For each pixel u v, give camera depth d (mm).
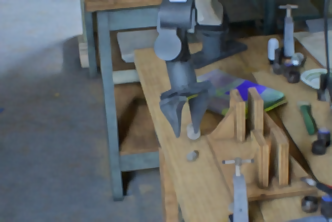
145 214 3367
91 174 3664
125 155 3384
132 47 4238
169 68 1845
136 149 3379
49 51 4939
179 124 1859
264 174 1719
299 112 2070
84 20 4512
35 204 3469
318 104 2104
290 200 1722
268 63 2343
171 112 1867
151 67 2355
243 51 2427
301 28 2812
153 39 4321
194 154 1883
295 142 1937
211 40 2357
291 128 1998
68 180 3628
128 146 3404
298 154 1887
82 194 3522
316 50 2395
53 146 3905
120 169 3406
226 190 1768
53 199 3498
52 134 4012
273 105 2091
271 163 1782
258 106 1879
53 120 4142
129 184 3576
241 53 2414
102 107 4244
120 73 3912
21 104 4320
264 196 1724
